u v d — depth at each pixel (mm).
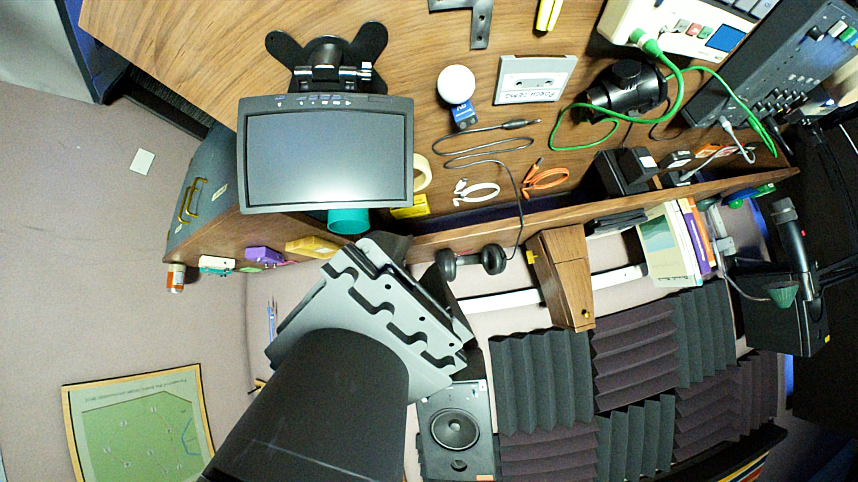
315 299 66
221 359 631
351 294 66
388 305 70
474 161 350
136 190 389
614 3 74
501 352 454
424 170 326
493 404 460
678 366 285
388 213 540
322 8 97
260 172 141
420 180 376
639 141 274
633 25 76
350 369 53
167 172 510
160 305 445
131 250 368
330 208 165
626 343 360
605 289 441
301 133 145
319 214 447
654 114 200
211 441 432
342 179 165
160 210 486
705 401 218
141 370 312
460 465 262
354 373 52
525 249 536
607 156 308
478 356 408
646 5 58
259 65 125
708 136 212
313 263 743
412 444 485
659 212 287
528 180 433
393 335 69
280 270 796
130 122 330
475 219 598
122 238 339
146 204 430
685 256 236
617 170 294
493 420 447
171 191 532
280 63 131
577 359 406
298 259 689
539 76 170
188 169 559
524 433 394
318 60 123
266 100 125
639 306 391
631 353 359
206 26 73
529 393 411
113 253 305
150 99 382
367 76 142
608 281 422
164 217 502
